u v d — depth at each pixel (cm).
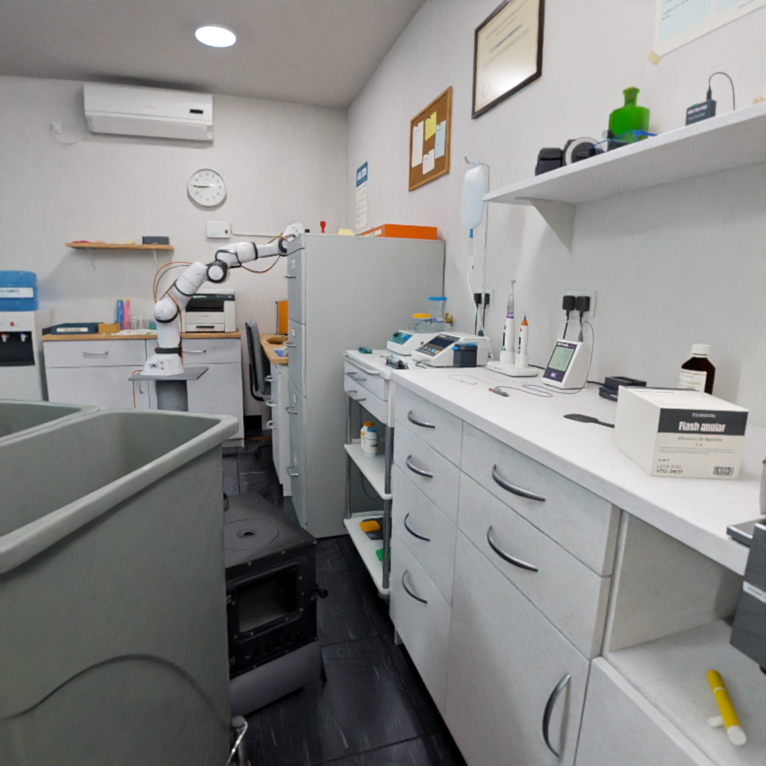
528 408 96.5
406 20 241.5
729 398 93.8
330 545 215.5
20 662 45.2
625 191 115.8
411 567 132.4
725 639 66.8
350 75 308.8
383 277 207.8
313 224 377.8
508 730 86.2
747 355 89.9
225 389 333.2
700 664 62.2
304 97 346.7
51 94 309.7
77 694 52.9
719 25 90.1
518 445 78.9
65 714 51.3
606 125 121.2
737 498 54.2
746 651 42.1
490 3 169.6
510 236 165.9
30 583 45.8
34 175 315.6
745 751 49.1
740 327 91.0
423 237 213.5
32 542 43.5
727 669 61.1
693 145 77.9
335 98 348.0
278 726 122.9
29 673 46.1
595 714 64.4
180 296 253.3
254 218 364.0
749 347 89.5
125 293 346.7
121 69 297.6
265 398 300.3
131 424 88.9
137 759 63.7
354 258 202.6
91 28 246.5
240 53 279.1
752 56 84.8
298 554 131.2
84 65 290.1
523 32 150.9
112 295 344.3
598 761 63.8
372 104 308.3
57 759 50.3
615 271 121.3
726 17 88.6
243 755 98.3
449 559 108.7
